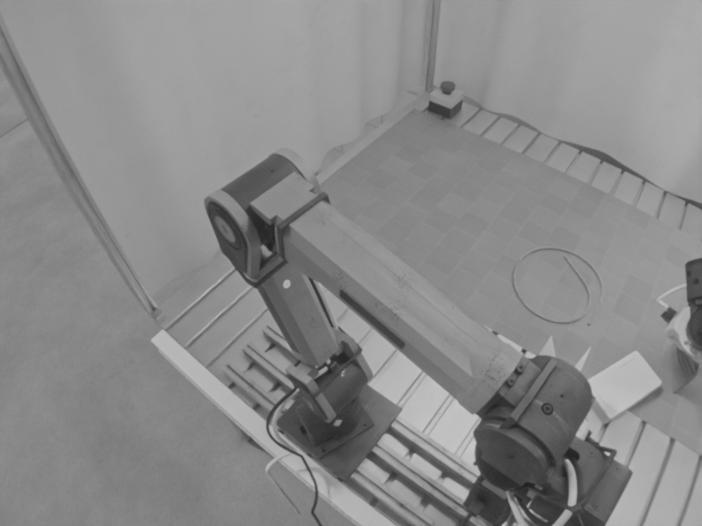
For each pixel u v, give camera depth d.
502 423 0.276
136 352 1.597
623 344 0.757
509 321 0.800
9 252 1.937
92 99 0.577
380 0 0.964
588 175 1.041
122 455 1.359
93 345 1.618
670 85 0.863
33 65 0.483
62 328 1.668
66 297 1.762
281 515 1.247
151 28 0.581
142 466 1.338
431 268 0.881
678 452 0.628
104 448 1.372
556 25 0.952
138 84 0.605
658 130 0.944
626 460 0.642
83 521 1.221
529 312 0.810
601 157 1.201
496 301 0.828
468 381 0.294
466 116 1.199
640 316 0.791
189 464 1.344
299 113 0.922
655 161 0.990
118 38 0.545
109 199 0.681
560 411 0.273
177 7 0.609
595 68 0.952
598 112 1.027
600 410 0.670
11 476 1.297
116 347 1.611
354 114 1.090
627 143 1.028
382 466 0.655
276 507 1.262
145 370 1.551
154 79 0.625
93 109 0.586
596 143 1.091
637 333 0.769
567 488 0.293
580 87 1.002
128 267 0.725
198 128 0.753
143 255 0.798
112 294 1.765
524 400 0.275
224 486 1.302
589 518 0.284
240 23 0.711
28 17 0.449
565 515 0.280
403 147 1.118
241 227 0.352
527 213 0.965
